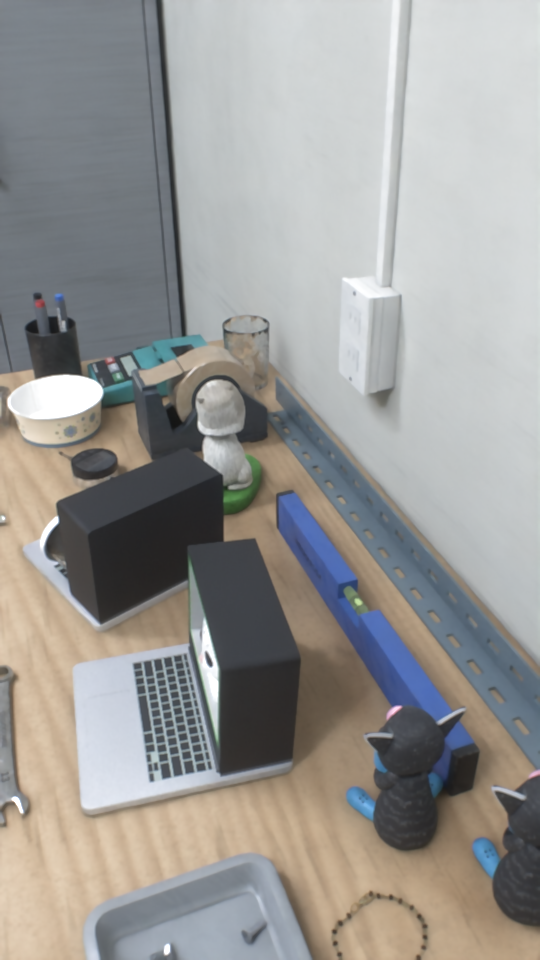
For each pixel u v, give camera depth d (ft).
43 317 4.010
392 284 3.016
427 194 2.666
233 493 3.306
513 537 2.601
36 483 3.499
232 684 2.029
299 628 2.737
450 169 2.513
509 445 2.517
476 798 2.186
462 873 2.010
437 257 2.686
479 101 2.310
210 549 2.390
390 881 1.995
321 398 3.920
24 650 2.668
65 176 5.374
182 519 2.732
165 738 2.328
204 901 1.943
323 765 2.280
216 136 4.619
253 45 3.819
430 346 2.847
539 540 2.471
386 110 2.725
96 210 5.555
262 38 3.700
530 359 2.331
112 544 2.573
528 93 2.112
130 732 2.346
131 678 2.516
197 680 2.487
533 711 2.417
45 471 3.578
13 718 2.433
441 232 2.633
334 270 3.477
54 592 2.906
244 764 2.207
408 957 1.845
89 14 4.948
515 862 1.854
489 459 2.640
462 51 2.337
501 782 2.226
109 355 6.130
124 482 2.695
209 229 5.133
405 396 3.100
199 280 5.619
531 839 1.767
